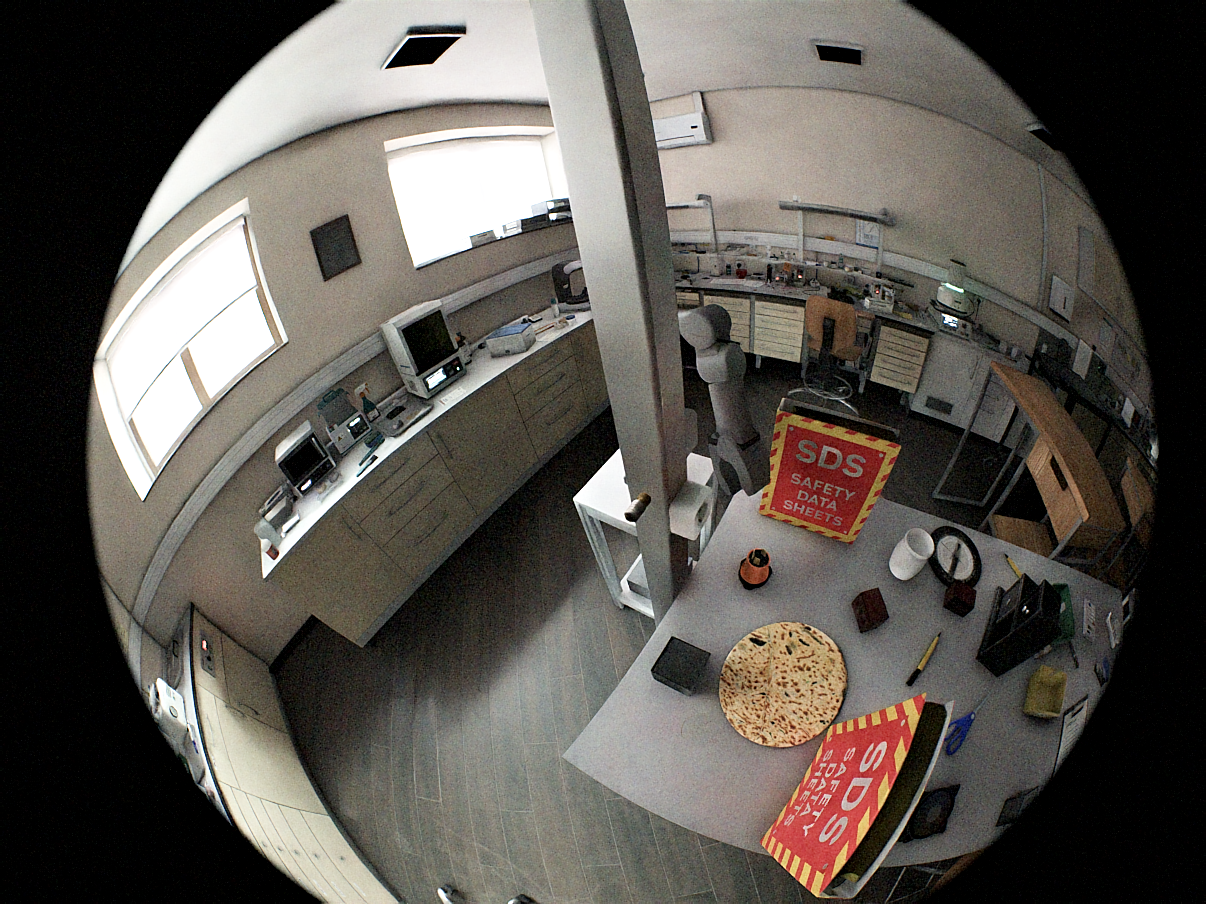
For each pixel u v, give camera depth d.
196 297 0.506
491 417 1.746
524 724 1.073
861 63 0.495
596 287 0.318
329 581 1.093
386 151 1.127
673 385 0.394
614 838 0.657
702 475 0.969
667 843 0.619
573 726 1.061
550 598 1.554
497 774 0.884
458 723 1.063
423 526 1.532
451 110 1.169
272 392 1.075
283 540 0.937
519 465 2.020
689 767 0.400
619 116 0.184
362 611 1.261
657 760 0.419
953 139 0.662
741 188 2.166
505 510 2.063
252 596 1.019
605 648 1.326
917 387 1.851
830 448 0.572
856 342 2.414
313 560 1.016
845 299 1.936
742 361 0.548
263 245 0.723
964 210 1.049
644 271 0.284
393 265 1.463
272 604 1.152
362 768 0.771
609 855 0.592
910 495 1.579
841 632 0.526
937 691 0.340
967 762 0.169
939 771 0.200
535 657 1.320
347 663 1.251
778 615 0.594
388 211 1.272
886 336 1.804
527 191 2.204
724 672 0.522
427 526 1.553
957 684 0.324
